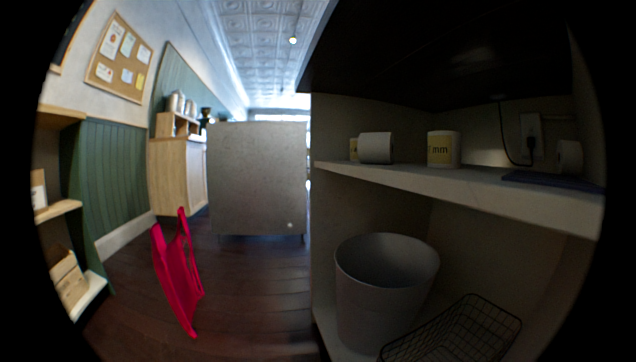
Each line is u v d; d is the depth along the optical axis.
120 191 0.847
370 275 0.558
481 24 0.117
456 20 0.135
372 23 0.194
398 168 0.220
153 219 1.325
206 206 2.143
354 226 0.586
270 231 1.293
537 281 0.147
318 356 0.407
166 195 1.391
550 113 0.161
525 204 0.051
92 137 0.490
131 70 0.789
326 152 0.541
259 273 0.935
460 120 0.523
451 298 0.482
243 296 0.713
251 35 2.968
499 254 0.334
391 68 0.331
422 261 0.443
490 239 0.384
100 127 0.567
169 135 1.448
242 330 0.494
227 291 0.725
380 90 0.474
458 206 0.543
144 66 0.963
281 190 1.286
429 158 0.256
